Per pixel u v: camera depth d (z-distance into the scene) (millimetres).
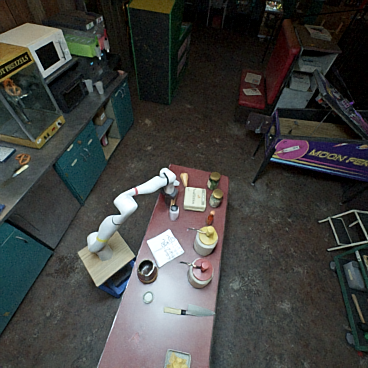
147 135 3357
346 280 2011
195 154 3169
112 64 2922
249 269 2183
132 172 2868
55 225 2058
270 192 2828
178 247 1343
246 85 3716
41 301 1884
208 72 4886
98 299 1921
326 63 3115
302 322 1927
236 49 5903
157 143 3258
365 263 1837
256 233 2441
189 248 1363
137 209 2524
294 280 2147
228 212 2589
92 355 1686
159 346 1046
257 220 2548
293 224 2550
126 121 3134
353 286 1929
